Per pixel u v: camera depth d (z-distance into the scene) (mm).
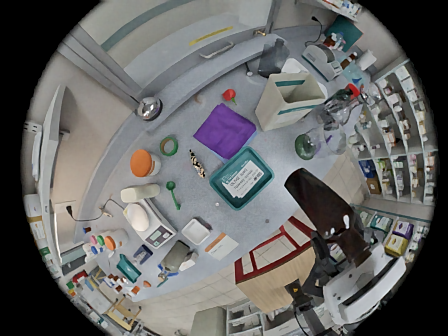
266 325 585
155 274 374
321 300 607
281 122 348
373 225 687
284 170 399
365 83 433
